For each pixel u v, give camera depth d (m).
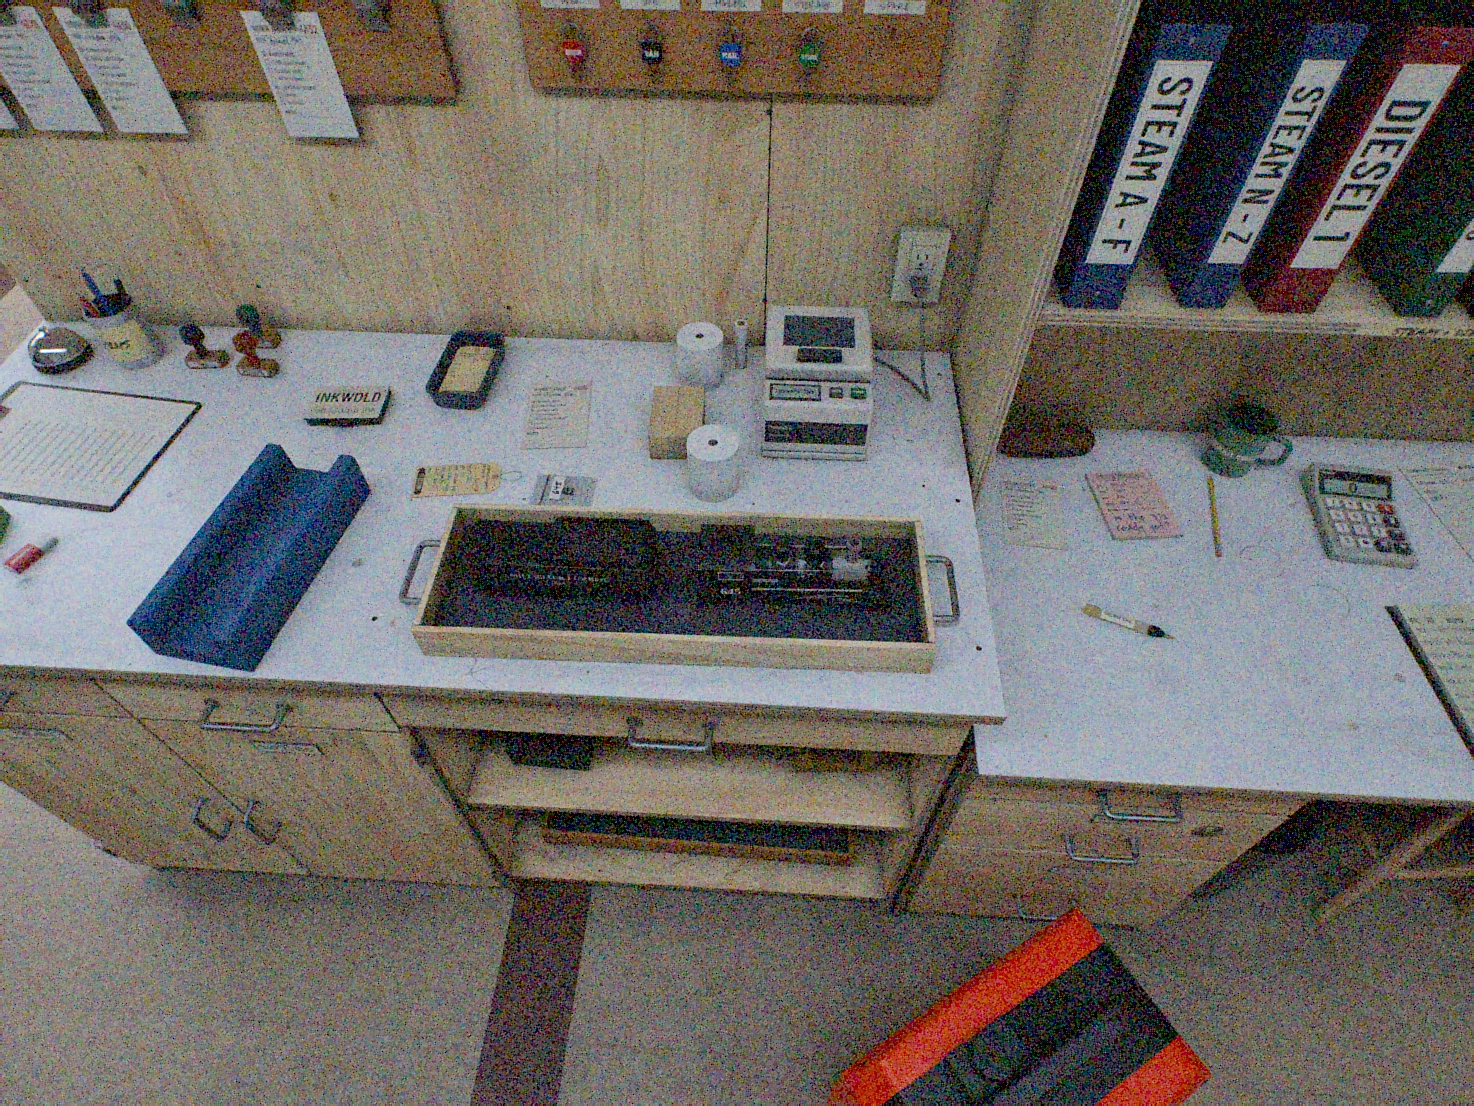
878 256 1.256
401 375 1.346
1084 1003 1.238
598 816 1.695
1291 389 1.397
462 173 1.196
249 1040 1.563
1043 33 0.956
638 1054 1.547
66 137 1.191
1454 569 1.283
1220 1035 1.562
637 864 1.656
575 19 1.017
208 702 1.105
